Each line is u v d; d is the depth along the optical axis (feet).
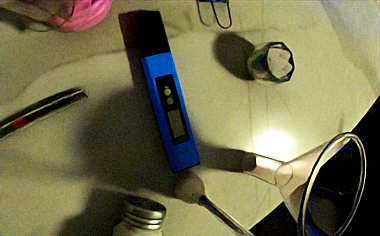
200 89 0.740
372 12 1.283
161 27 0.630
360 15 1.181
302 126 0.949
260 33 0.823
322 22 0.985
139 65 0.658
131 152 0.668
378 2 1.361
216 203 0.799
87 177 0.621
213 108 0.764
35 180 0.558
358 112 1.176
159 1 0.663
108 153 0.642
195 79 0.731
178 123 0.678
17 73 0.518
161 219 0.600
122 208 0.667
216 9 0.742
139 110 0.669
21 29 0.508
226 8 0.757
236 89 0.794
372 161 2.926
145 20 0.610
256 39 0.817
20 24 0.504
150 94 0.649
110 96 0.633
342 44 1.069
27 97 0.537
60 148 0.585
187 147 0.683
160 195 0.713
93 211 0.632
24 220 0.544
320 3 0.979
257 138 0.848
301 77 0.928
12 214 0.527
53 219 0.582
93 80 0.610
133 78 0.654
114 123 0.643
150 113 0.683
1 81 0.499
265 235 5.165
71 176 0.602
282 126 0.897
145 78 0.668
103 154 0.636
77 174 0.609
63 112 0.583
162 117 0.650
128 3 0.626
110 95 0.632
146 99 0.675
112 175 0.650
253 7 0.804
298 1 0.907
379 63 1.320
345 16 1.088
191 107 0.733
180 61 0.707
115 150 0.649
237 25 0.780
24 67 0.525
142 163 0.684
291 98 0.908
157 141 0.697
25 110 0.537
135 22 0.603
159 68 0.636
